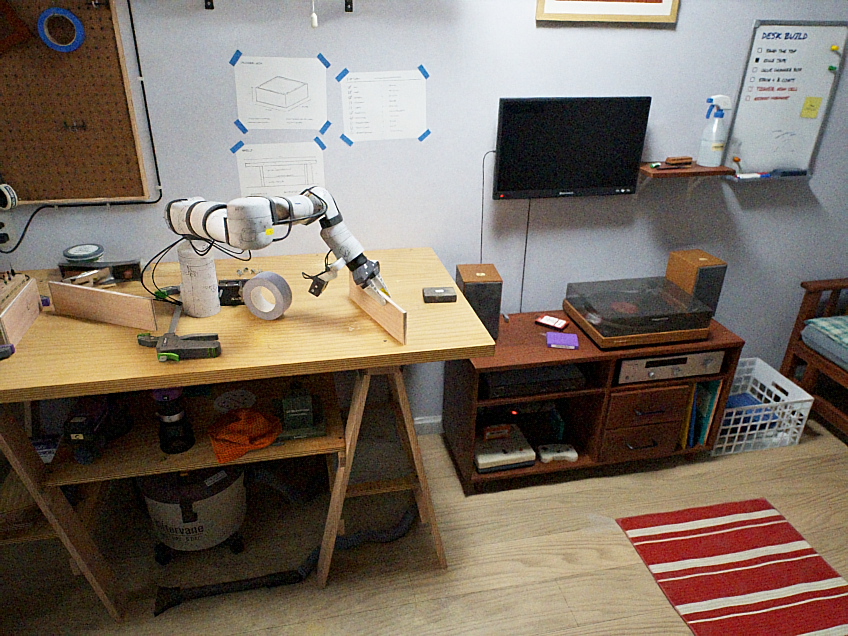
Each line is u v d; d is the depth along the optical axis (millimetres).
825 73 2339
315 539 2151
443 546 2134
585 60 2132
